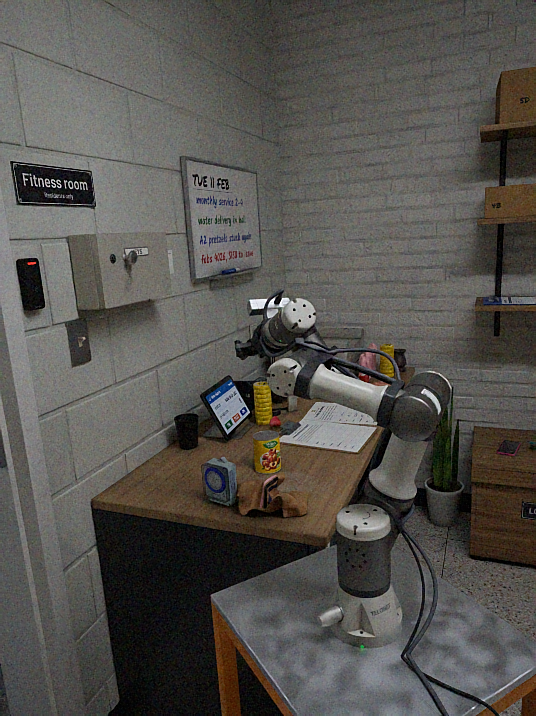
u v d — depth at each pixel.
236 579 1.306
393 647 0.881
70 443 1.360
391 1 2.294
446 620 0.934
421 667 0.837
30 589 1.293
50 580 1.289
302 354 0.931
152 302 1.675
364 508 0.919
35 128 1.220
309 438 1.743
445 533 2.509
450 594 0.999
